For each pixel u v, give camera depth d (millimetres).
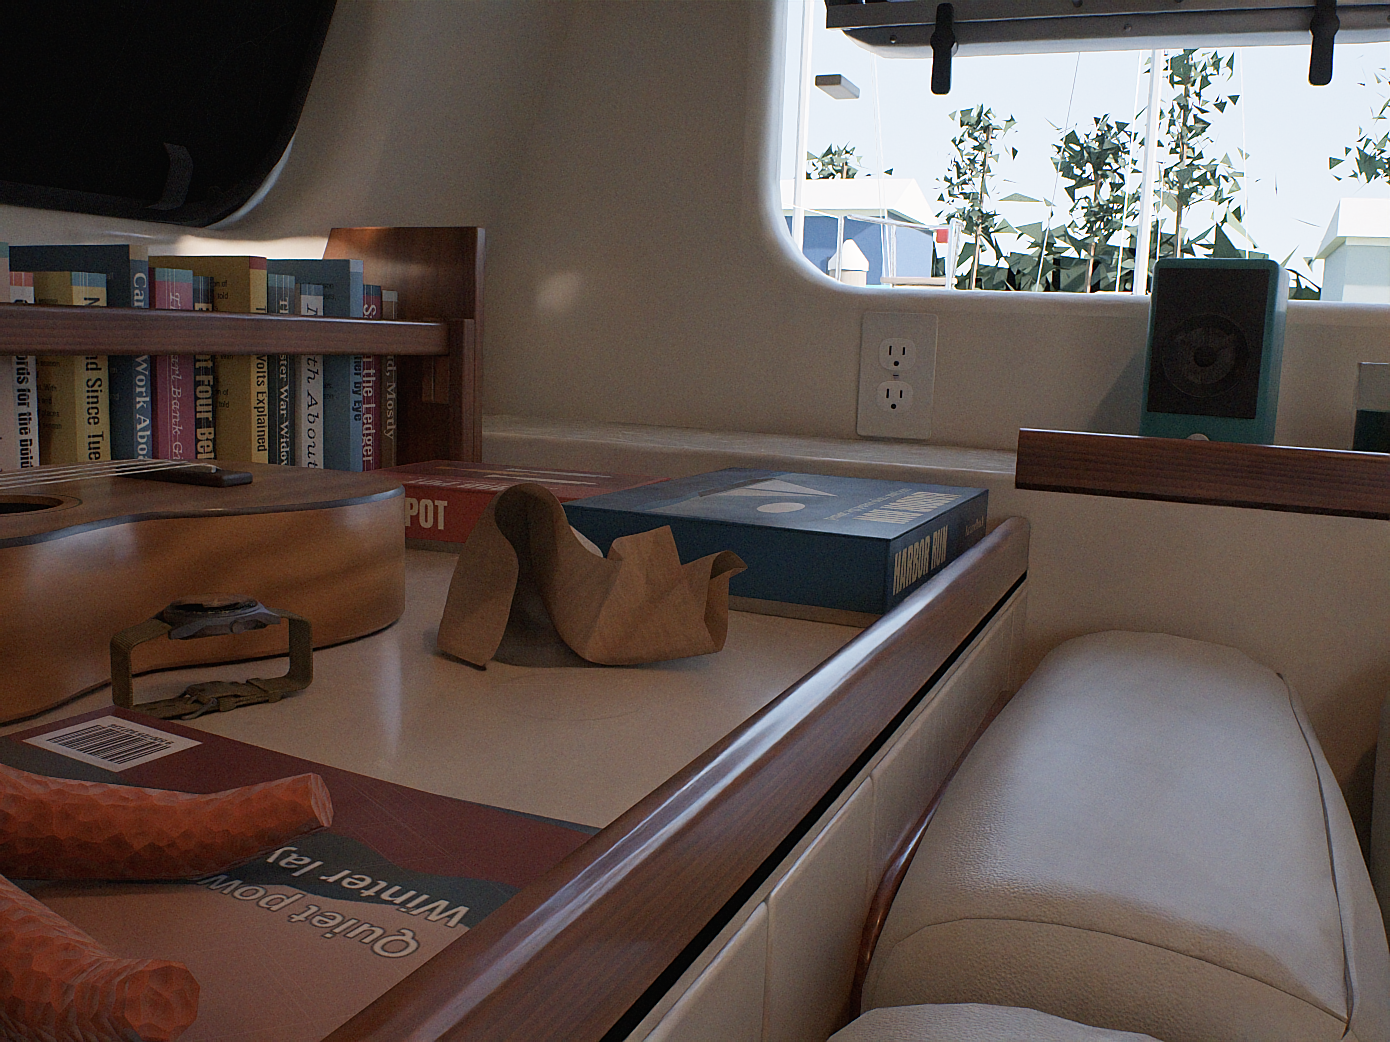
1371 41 945
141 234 868
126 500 506
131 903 273
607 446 981
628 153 1178
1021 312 1050
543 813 366
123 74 848
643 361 1200
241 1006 234
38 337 631
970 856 432
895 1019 335
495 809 355
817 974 417
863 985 428
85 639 450
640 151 1173
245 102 958
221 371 808
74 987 200
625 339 1205
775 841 356
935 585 580
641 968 272
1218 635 813
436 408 1009
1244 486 795
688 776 313
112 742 375
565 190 1211
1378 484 762
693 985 309
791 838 371
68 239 808
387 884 291
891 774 495
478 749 420
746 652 567
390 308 964
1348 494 770
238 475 567
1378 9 907
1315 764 563
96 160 864
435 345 963
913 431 1097
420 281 1000
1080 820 450
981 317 1064
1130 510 826
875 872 486
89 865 271
